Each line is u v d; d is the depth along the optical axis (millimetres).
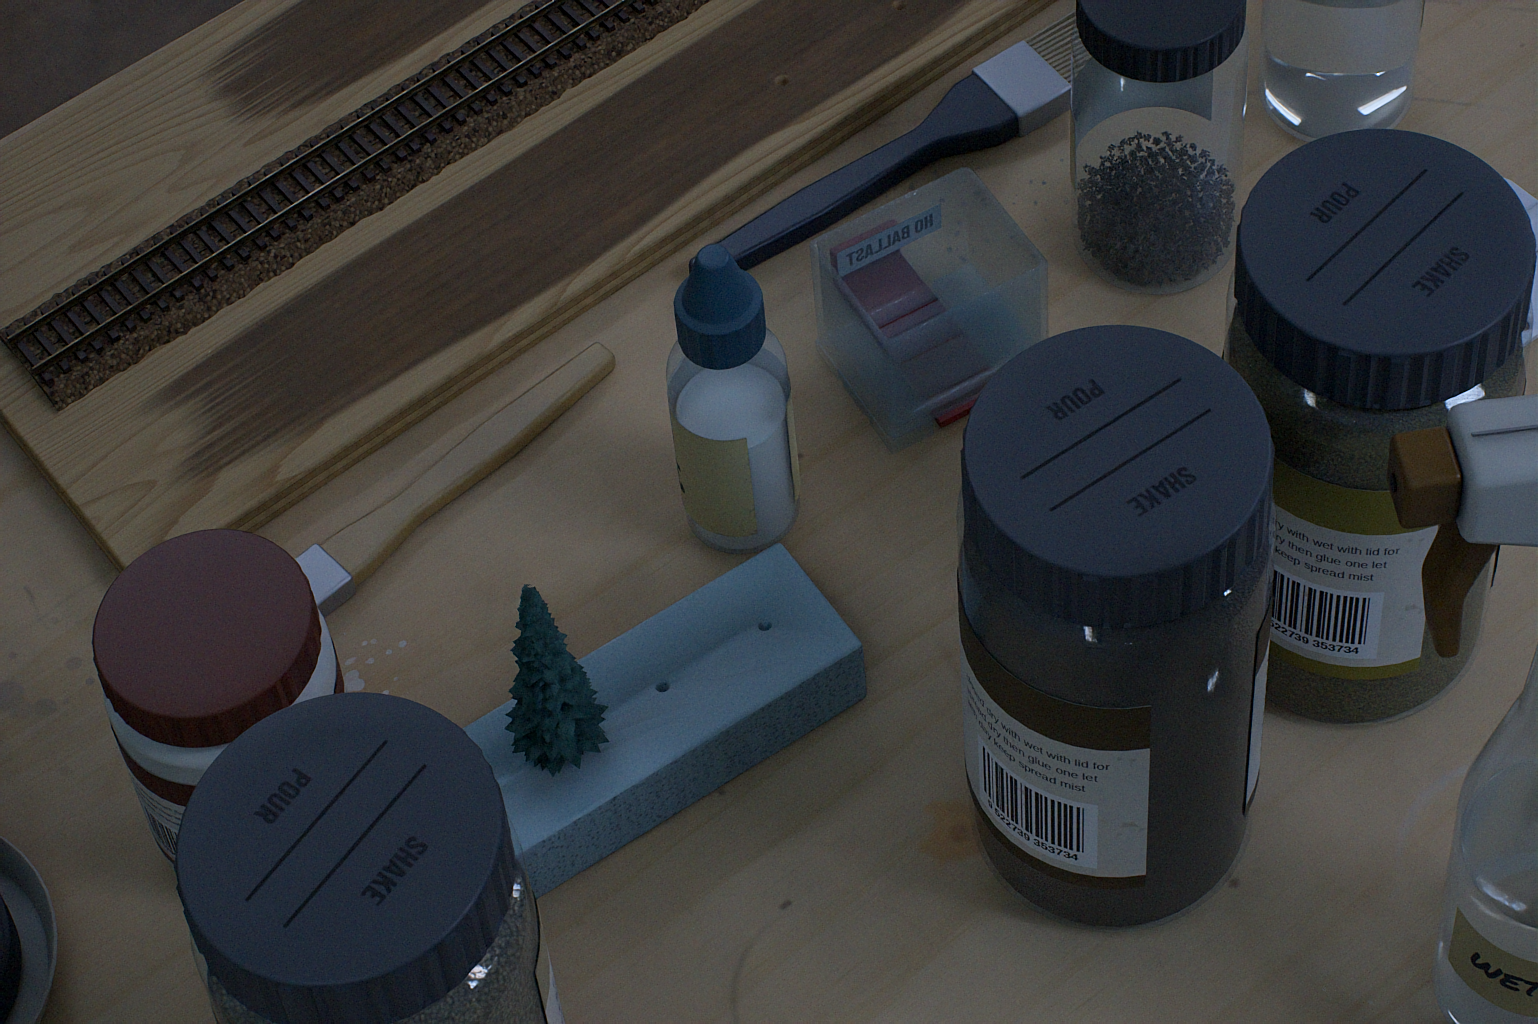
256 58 1137
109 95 1131
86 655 992
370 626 991
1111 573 782
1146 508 793
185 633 880
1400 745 935
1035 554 787
